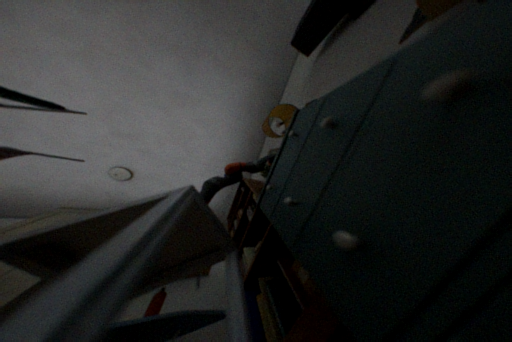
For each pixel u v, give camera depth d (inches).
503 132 4.44
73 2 46.66
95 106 57.32
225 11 58.81
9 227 39.13
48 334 2.33
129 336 28.58
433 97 5.64
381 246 6.49
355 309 6.72
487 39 5.31
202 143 75.00
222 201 91.74
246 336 8.60
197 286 49.56
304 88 53.19
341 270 7.85
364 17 32.87
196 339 35.79
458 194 4.90
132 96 59.65
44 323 2.40
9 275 28.11
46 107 19.01
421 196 5.74
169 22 55.04
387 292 5.86
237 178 36.25
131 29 52.70
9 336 2.41
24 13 44.64
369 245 6.95
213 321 35.66
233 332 8.94
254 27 63.71
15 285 26.73
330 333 10.23
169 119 66.62
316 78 46.45
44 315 2.57
